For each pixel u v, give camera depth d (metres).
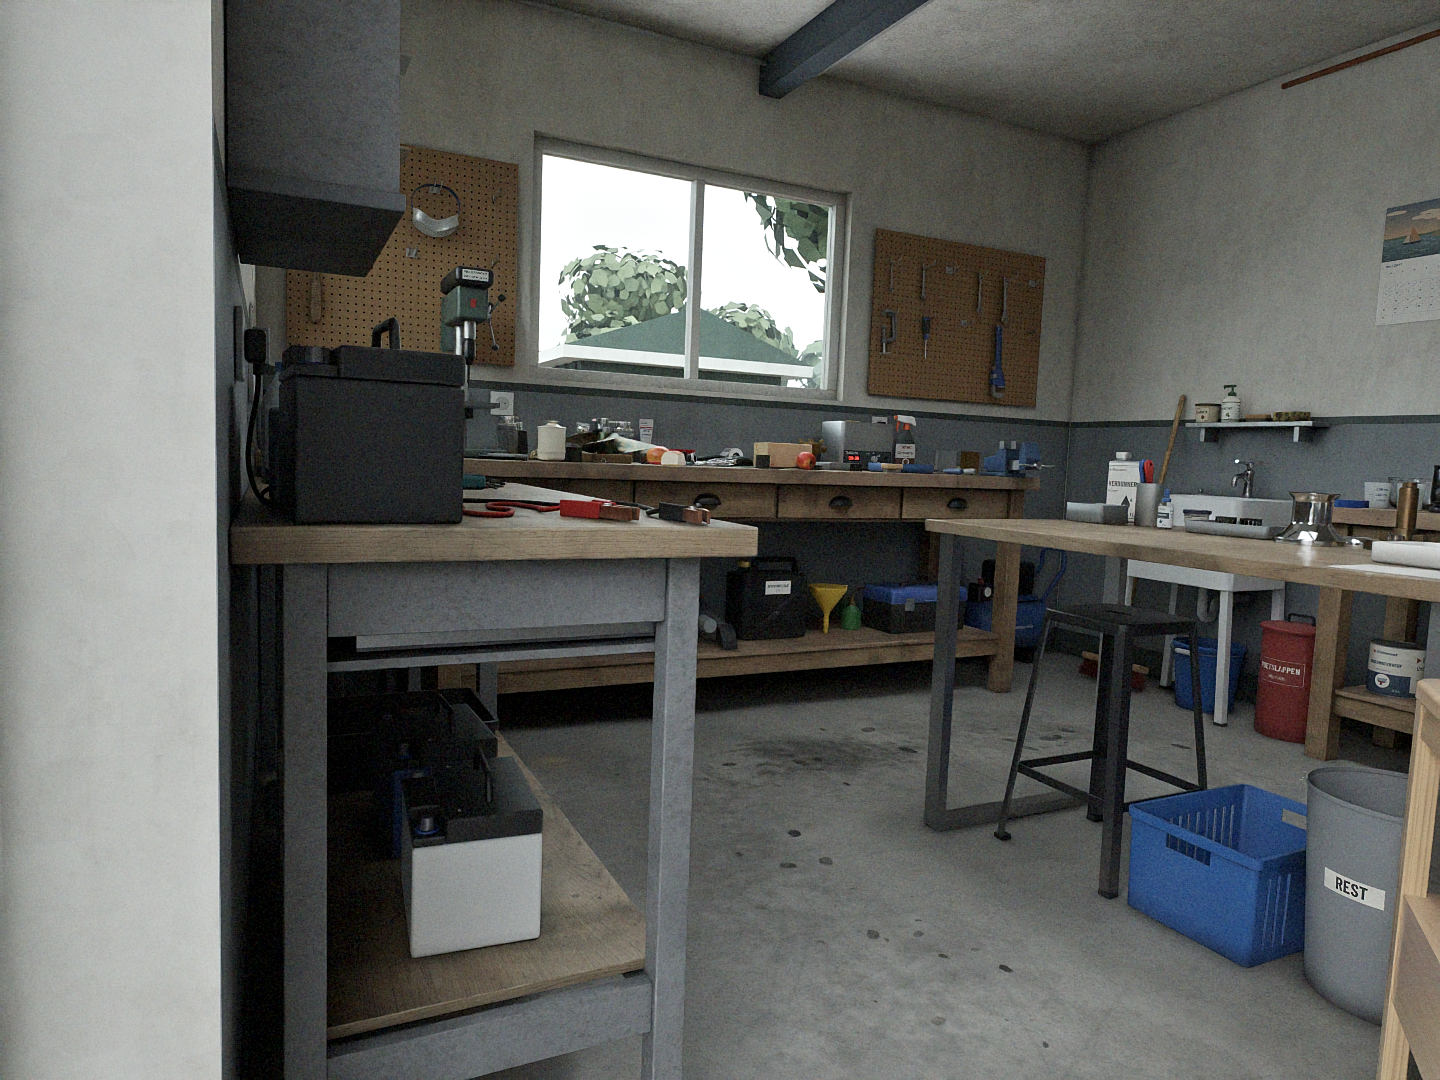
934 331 4.204
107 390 0.678
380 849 1.567
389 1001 1.141
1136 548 1.758
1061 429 4.641
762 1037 1.489
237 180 0.891
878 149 4.007
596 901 1.415
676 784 1.208
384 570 1.031
